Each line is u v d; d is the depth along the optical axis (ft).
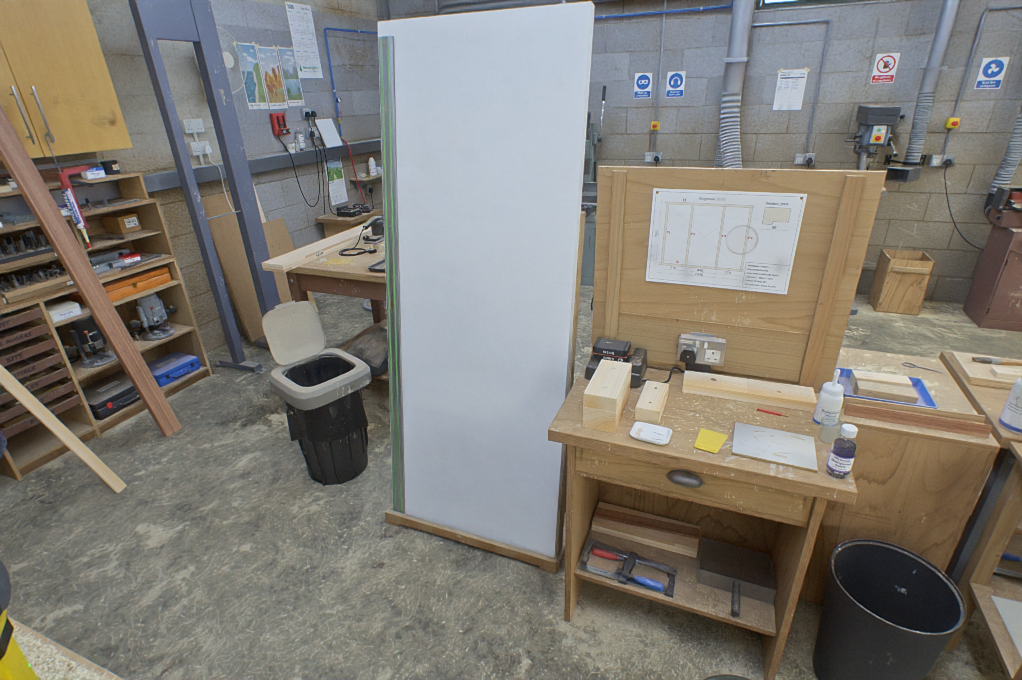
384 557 7.194
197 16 10.249
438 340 6.756
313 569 7.048
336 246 10.719
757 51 14.009
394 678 5.695
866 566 5.481
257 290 12.655
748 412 5.161
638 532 6.322
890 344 12.454
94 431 9.970
